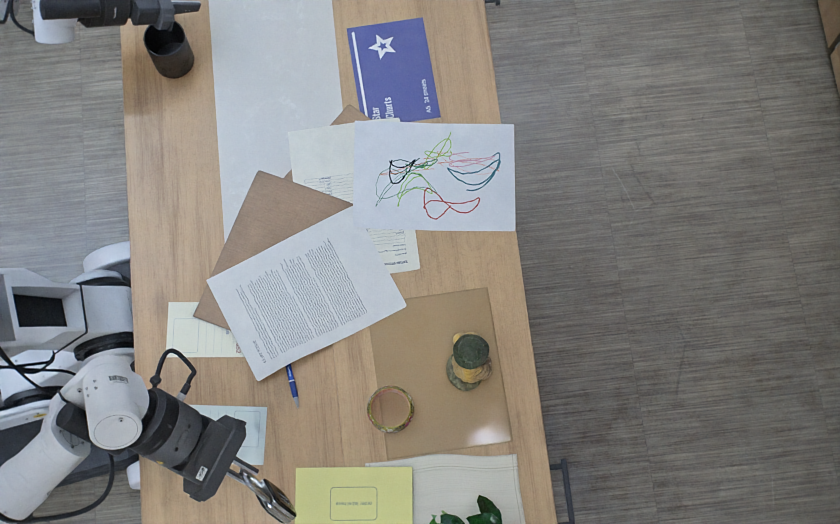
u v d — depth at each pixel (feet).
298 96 7.217
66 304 7.750
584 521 9.406
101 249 9.361
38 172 10.226
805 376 9.736
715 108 10.404
